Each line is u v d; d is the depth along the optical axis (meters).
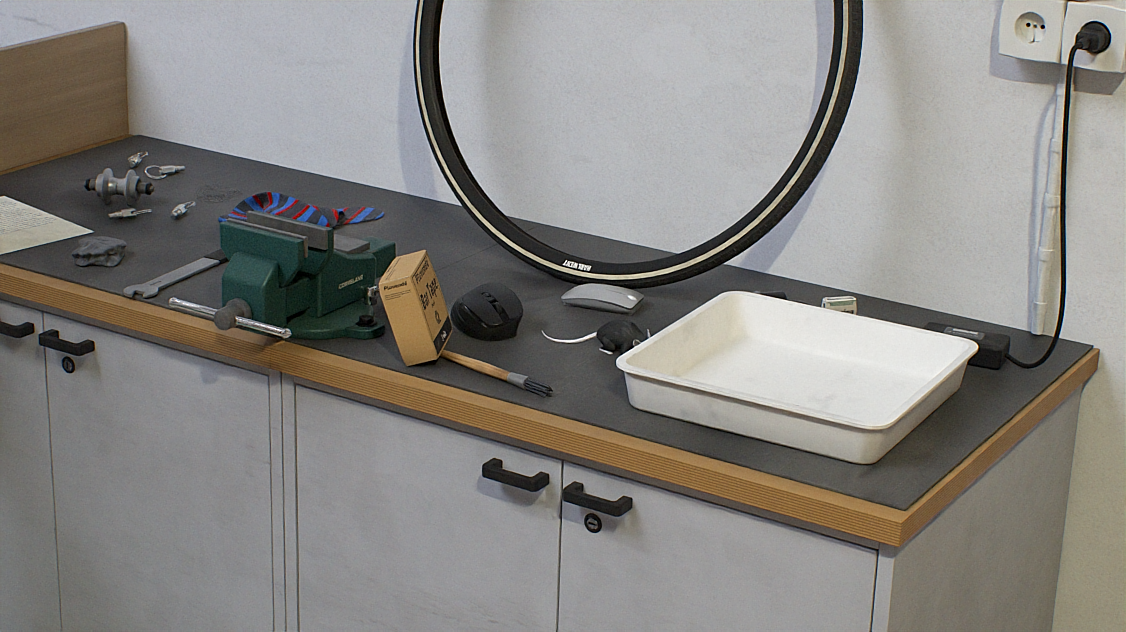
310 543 2.720
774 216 2.719
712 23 2.892
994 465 2.475
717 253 2.757
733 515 2.344
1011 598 2.649
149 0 3.452
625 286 2.835
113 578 2.952
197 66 3.435
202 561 2.842
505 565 2.548
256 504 2.754
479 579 2.578
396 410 2.573
